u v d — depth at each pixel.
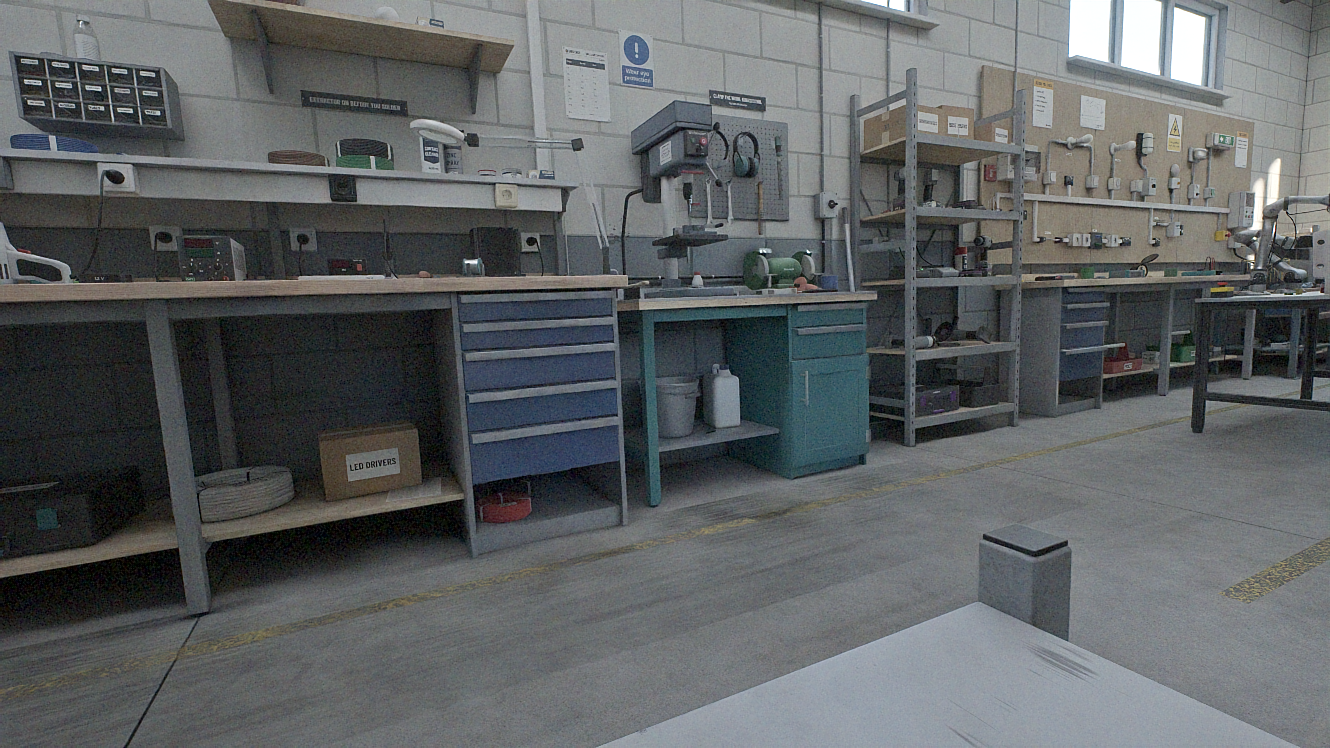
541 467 2.000
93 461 1.995
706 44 2.871
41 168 1.703
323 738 1.120
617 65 2.683
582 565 1.838
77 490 1.650
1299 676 1.173
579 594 1.649
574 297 1.966
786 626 1.438
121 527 1.775
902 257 3.567
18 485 1.729
